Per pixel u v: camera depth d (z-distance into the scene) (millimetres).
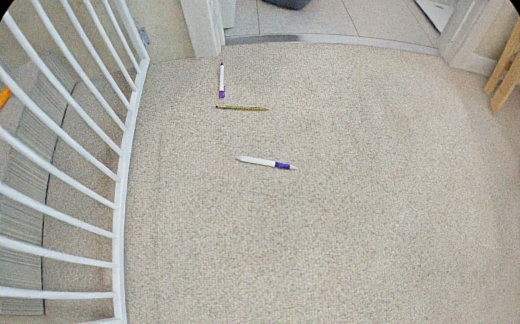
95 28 564
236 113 675
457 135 653
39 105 560
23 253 458
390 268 535
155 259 551
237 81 712
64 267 533
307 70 724
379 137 648
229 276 539
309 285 530
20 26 432
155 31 633
